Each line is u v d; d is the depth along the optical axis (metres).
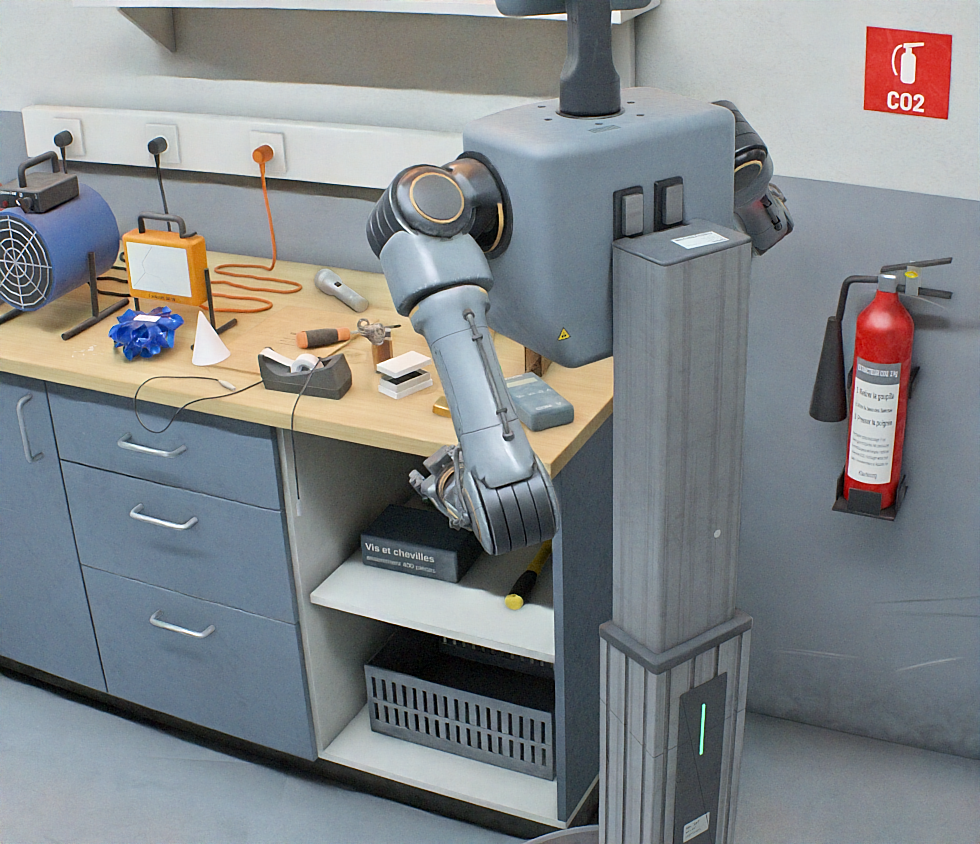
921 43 2.330
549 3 1.634
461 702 2.724
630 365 1.615
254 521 2.590
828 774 2.863
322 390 2.454
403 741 2.837
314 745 2.796
